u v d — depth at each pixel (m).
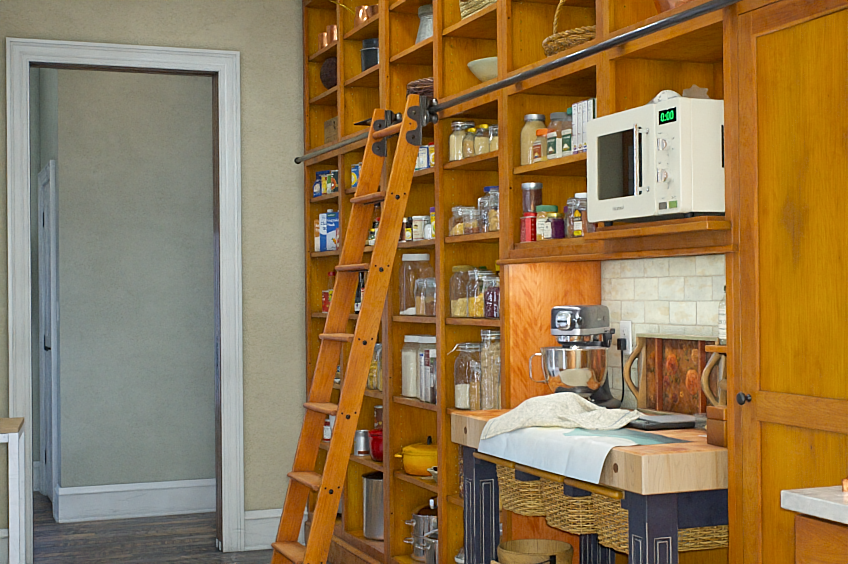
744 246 3.039
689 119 3.167
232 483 6.464
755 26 2.992
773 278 2.948
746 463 3.038
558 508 3.649
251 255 6.526
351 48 6.066
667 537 3.133
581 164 3.980
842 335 2.726
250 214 6.526
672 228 3.203
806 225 2.835
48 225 8.034
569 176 4.389
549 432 3.547
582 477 3.264
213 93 6.561
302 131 6.630
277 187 6.579
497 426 3.820
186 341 7.621
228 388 6.461
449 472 4.887
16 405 6.087
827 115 2.766
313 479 4.743
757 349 2.998
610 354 4.387
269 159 6.565
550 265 4.379
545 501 3.724
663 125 3.228
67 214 7.377
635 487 3.101
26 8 6.135
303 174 6.630
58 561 6.265
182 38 6.407
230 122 6.475
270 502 6.552
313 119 6.632
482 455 3.995
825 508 2.364
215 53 6.439
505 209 4.303
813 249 2.814
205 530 7.048
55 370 7.549
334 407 4.745
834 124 2.745
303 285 6.625
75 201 7.394
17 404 6.089
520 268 4.338
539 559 3.909
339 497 4.609
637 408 4.136
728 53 3.094
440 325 4.864
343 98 6.037
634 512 3.165
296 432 6.605
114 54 6.268
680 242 3.299
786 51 2.897
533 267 4.356
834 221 2.747
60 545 6.664
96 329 7.431
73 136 7.393
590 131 3.581
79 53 6.207
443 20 4.893
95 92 7.440
